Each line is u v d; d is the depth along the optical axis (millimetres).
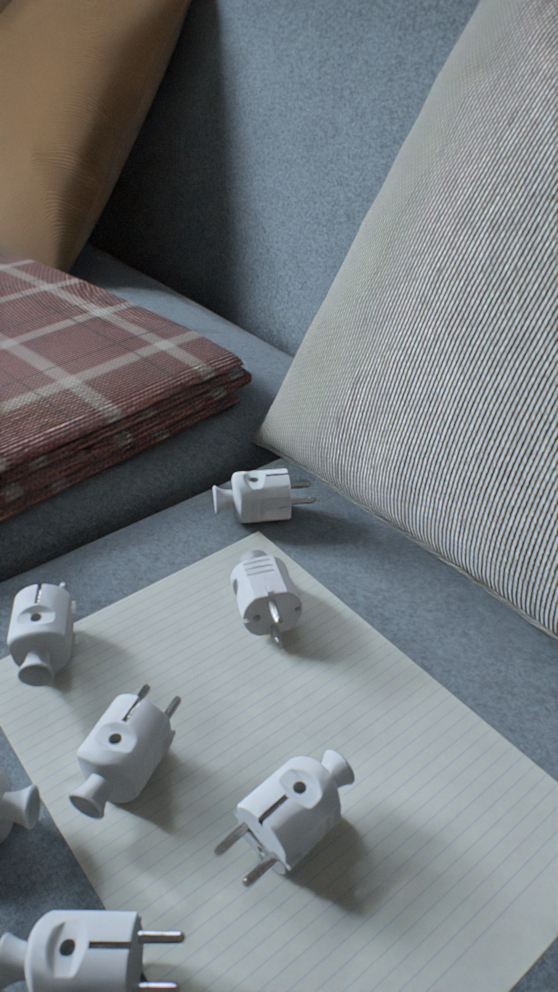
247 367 718
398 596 465
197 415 624
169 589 468
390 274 475
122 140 849
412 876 322
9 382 578
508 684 409
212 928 303
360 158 706
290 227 803
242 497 499
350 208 730
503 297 411
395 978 288
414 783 359
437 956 295
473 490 425
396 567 487
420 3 618
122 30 818
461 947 297
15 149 875
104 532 554
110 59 823
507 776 362
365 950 297
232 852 330
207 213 914
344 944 298
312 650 428
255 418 643
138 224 1046
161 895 314
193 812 346
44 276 782
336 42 698
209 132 878
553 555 396
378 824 342
